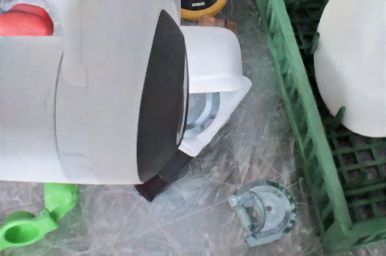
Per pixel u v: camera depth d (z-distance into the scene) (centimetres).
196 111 61.1
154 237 67.3
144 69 30.1
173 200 70.8
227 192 72.1
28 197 69.2
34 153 28.7
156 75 30.4
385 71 73.6
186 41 49.0
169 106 30.3
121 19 29.6
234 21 91.5
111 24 29.3
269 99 82.1
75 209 68.8
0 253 63.7
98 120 28.5
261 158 75.7
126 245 66.3
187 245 66.9
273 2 82.2
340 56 81.2
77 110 28.5
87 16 29.0
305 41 89.7
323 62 82.8
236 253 66.6
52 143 28.5
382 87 73.3
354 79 77.9
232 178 73.5
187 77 36.4
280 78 82.6
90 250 65.4
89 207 69.1
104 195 70.4
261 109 80.9
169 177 70.6
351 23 81.3
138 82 29.5
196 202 70.9
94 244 65.9
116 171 29.5
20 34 79.9
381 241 67.2
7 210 67.6
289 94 80.2
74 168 29.3
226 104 69.3
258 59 86.8
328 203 65.2
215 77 47.6
